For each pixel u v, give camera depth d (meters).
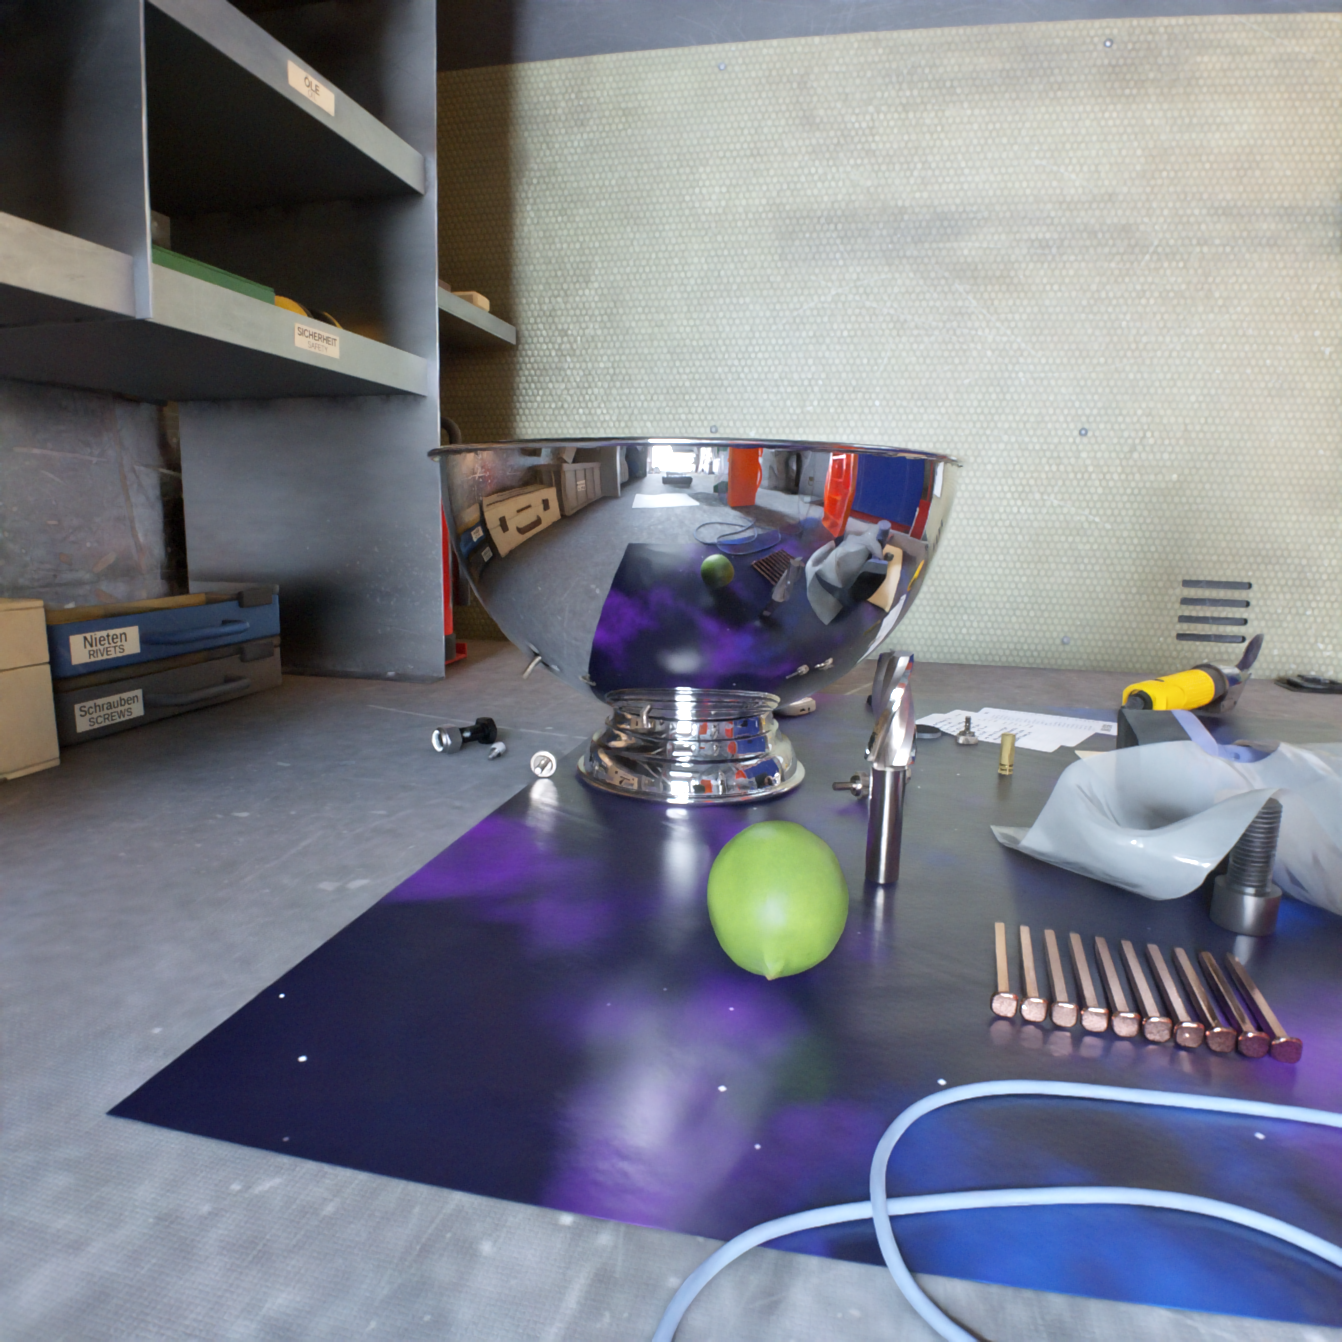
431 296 0.999
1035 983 0.367
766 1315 0.218
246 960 0.390
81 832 0.538
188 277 0.646
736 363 1.255
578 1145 0.278
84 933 0.409
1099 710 0.952
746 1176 0.266
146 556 1.081
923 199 1.167
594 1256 0.235
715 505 0.483
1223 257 1.103
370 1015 0.348
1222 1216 0.245
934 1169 0.269
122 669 0.879
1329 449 1.114
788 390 1.246
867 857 0.489
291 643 1.113
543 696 0.980
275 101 0.749
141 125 0.577
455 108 1.276
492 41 1.260
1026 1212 0.251
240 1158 0.268
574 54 1.239
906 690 0.472
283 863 0.501
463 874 0.490
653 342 1.274
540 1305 0.219
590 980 0.380
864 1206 0.248
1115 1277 0.227
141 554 1.073
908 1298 0.220
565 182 1.261
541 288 1.295
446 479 0.578
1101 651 1.216
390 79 0.967
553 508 0.505
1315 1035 0.339
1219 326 1.117
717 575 0.500
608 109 1.232
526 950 0.405
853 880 0.491
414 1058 0.321
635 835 0.556
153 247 0.723
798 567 0.506
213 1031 0.333
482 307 1.252
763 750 0.646
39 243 0.522
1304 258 1.082
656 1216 0.249
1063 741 0.807
